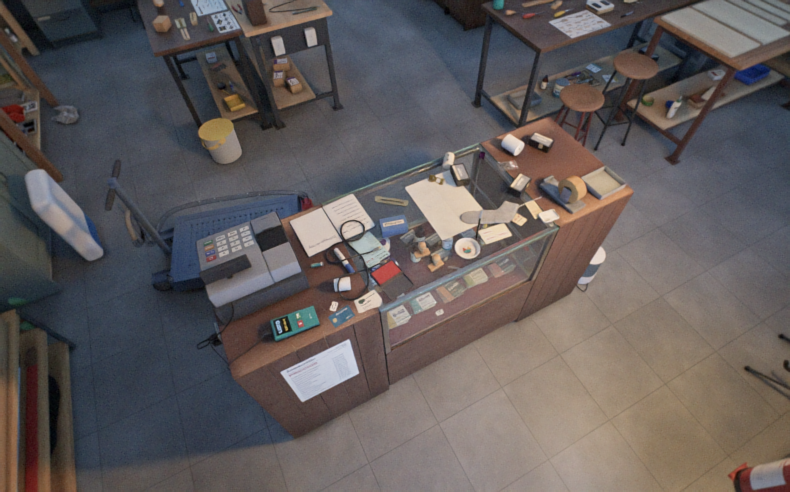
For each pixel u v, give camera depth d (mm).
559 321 2561
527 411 2260
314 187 3243
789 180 3205
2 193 2537
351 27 4636
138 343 2522
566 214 1827
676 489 2039
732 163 3320
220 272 1418
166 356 2472
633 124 3612
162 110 3831
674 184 3200
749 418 2221
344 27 4639
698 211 3043
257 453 2162
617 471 2088
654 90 3886
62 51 4444
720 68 3749
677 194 3141
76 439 2215
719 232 2931
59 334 2409
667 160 3345
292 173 3335
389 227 1750
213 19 3073
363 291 1613
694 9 3033
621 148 3441
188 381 2384
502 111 3478
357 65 4202
